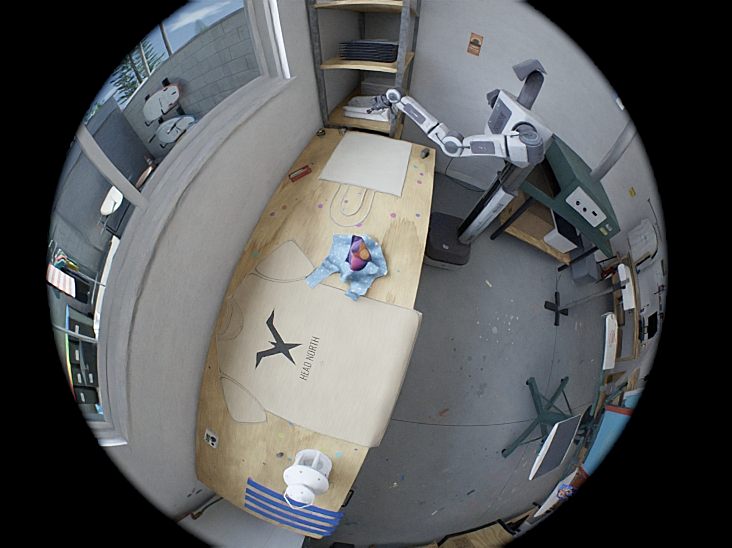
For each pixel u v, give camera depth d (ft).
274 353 1.915
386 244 2.347
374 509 2.741
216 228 1.819
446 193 6.290
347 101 3.563
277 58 1.459
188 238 1.447
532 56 1.203
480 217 3.583
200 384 1.777
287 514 1.024
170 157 1.064
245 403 1.690
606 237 2.348
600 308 4.450
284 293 2.142
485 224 3.664
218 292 2.086
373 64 2.002
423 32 2.158
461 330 4.755
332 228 2.427
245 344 1.936
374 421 1.643
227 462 1.323
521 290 5.062
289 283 2.184
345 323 2.033
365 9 1.422
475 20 1.179
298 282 2.190
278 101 1.903
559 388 3.486
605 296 4.619
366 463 3.524
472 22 1.285
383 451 3.664
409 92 4.137
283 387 1.788
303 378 1.830
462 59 2.521
